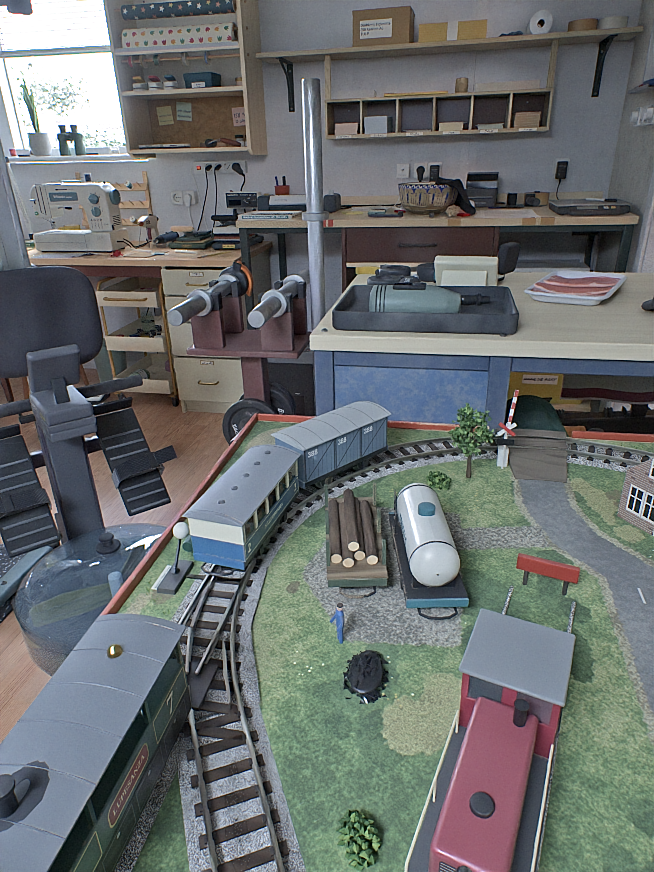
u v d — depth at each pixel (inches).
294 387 108.46
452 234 90.84
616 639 19.24
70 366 53.33
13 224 53.24
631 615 20.20
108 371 129.65
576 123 102.63
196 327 44.47
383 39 96.52
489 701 13.88
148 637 14.97
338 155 112.04
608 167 104.45
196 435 106.85
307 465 25.91
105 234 109.17
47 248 112.61
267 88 109.64
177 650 15.47
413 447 31.60
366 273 50.35
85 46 113.59
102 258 105.06
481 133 100.80
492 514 25.93
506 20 98.54
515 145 105.75
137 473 61.76
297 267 122.56
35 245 112.83
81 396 55.57
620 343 31.80
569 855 13.51
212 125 113.67
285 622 20.33
